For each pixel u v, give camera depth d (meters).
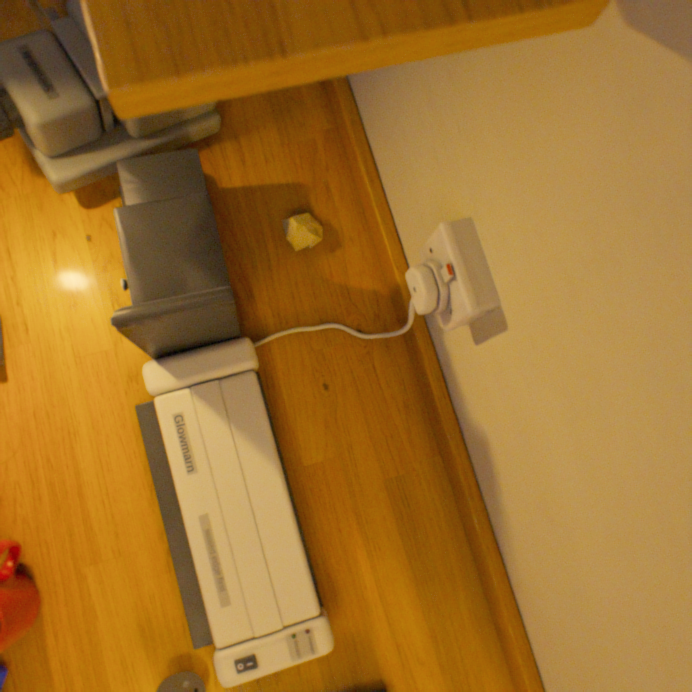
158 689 0.667
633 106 0.307
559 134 0.375
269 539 0.674
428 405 0.768
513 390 0.549
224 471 0.680
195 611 0.681
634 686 0.477
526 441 0.552
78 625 0.695
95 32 0.247
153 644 0.701
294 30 0.258
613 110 0.322
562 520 0.523
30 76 0.642
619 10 0.299
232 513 0.674
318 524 0.745
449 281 0.544
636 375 0.366
